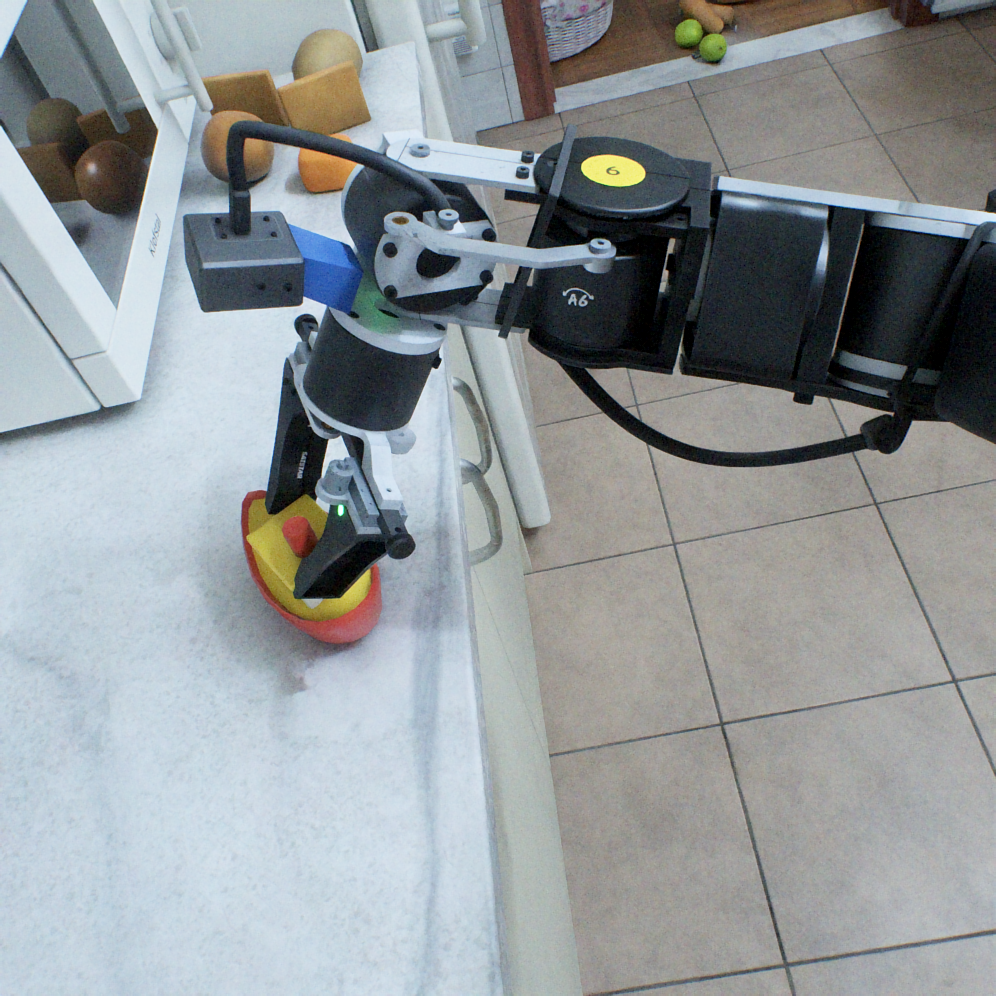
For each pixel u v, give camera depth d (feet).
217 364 2.493
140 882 1.675
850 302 1.412
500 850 2.530
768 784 4.569
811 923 4.172
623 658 5.120
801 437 5.778
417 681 1.808
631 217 1.327
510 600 4.050
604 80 8.637
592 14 8.764
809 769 4.574
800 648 4.956
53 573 2.160
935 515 5.274
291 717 1.815
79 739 1.878
